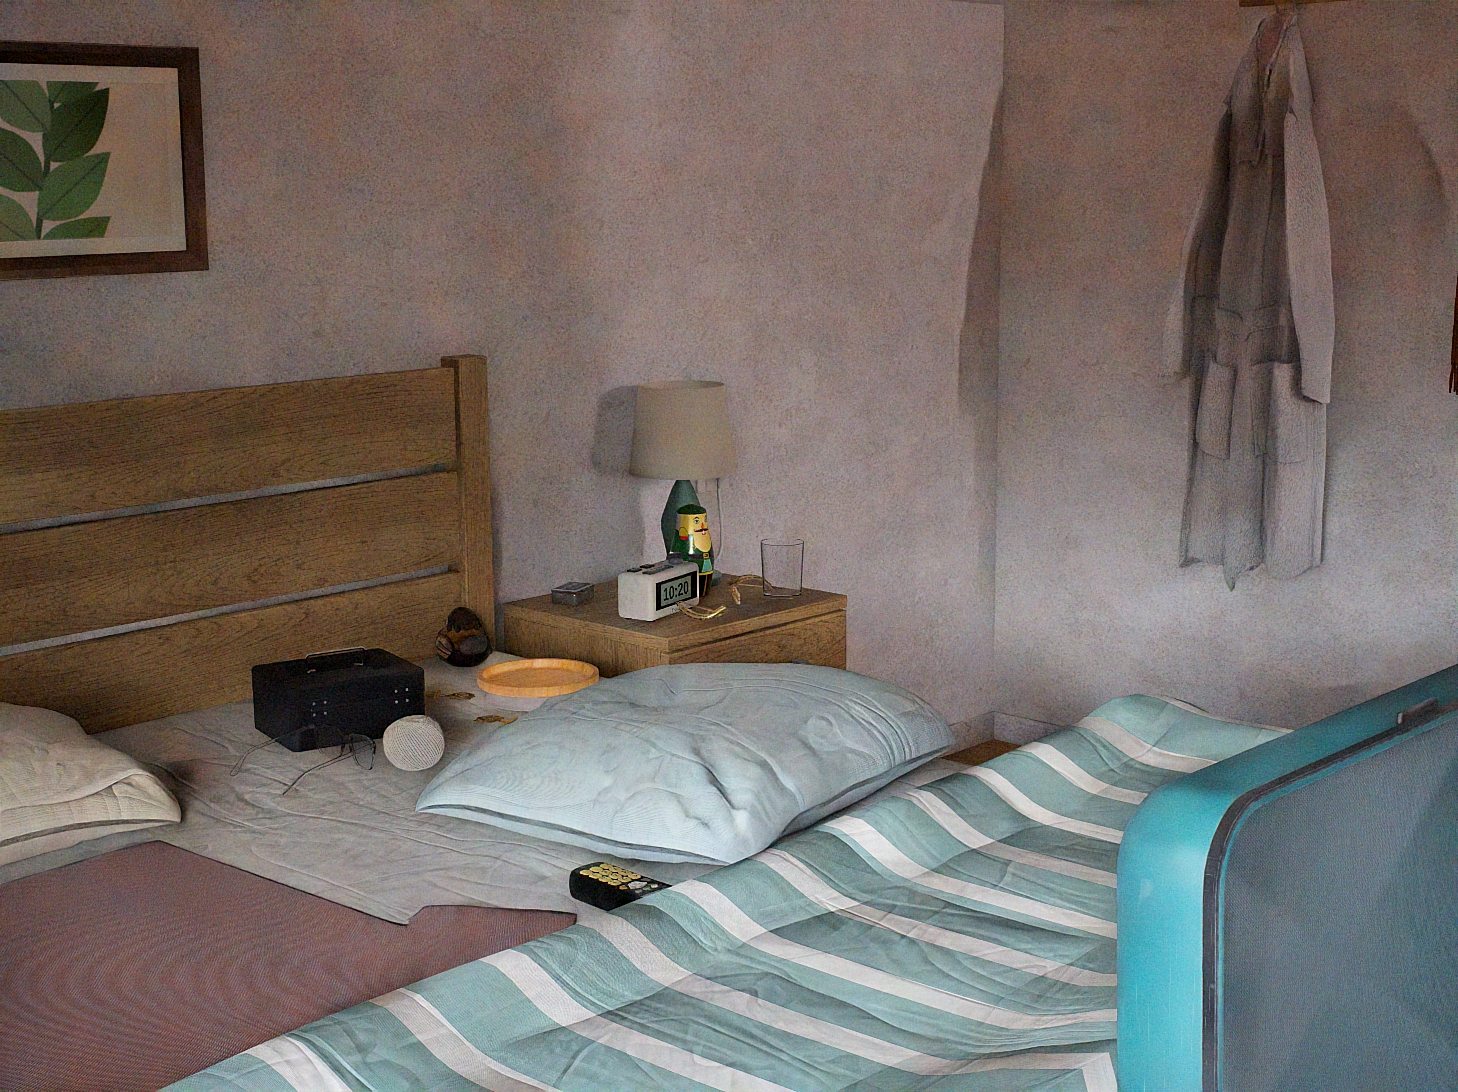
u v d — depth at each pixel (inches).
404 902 88.03
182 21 117.70
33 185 111.89
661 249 147.42
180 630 120.16
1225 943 48.36
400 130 129.64
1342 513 158.17
